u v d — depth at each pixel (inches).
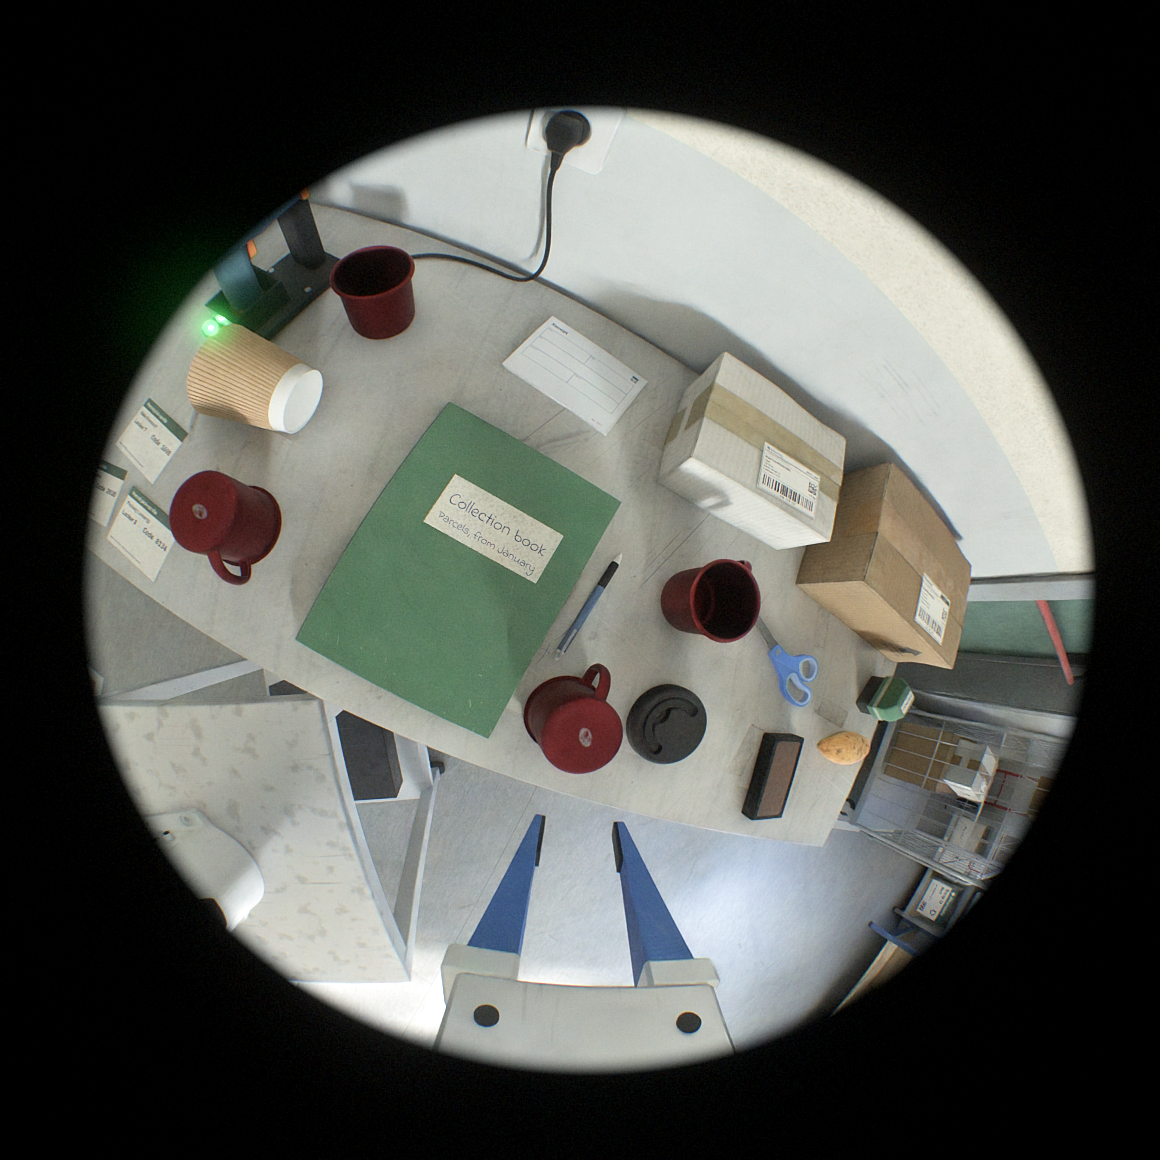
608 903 50.63
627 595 17.05
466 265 15.31
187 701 12.93
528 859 5.53
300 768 13.56
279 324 12.33
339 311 13.57
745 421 14.94
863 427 16.99
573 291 16.89
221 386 9.51
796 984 64.19
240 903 10.33
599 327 17.19
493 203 12.52
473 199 12.44
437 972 42.13
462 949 3.26
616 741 13.33
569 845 49.34
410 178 11.46
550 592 15.45
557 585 15.54
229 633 12.19
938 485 17.30
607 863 50.84
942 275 7.88
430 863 43.70
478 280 15.49
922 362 11.67
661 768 17.28
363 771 31.40
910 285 9.04
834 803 20.86
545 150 9.08
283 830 13.01
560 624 16.16
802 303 12.40
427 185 11.85
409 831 43.28
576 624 15.96
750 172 8.03
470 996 2.39
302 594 13.22
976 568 21.27
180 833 10.62
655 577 17.47
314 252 11.53
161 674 34.26
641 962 3.57
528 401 16.07
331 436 13.63
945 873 38.72
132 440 10.47
